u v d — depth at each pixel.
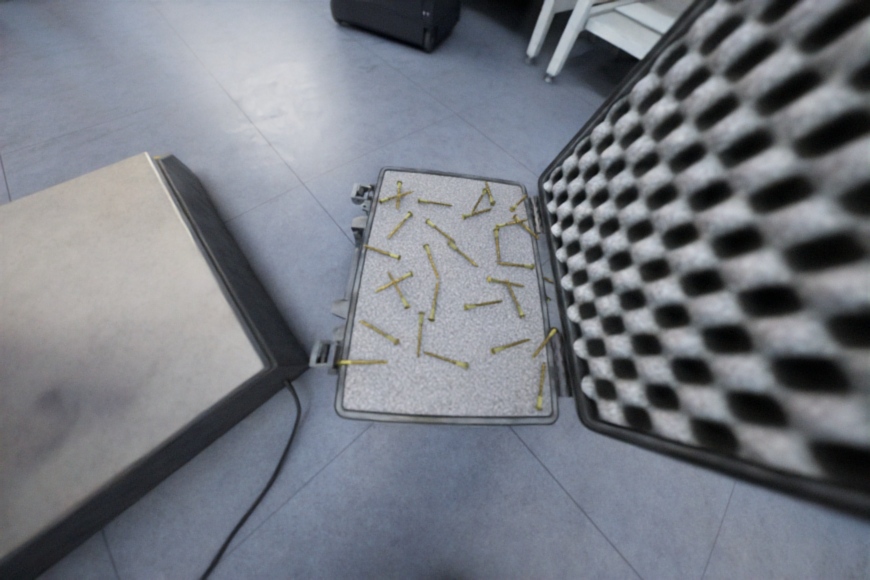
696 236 0.188
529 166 0.558
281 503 0.270
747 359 0.148
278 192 0.451
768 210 0.151
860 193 0.118
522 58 0.795
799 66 0.140
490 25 0.886
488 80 0.705
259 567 0.246
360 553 0.260
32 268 0.233
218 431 0.265
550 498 0.301
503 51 0.801
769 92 0.154
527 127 0.624
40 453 0.177
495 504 0.293
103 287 0.234
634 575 0.276
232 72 0.596
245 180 0.455
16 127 0.452
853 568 0.299
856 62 0.120
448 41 0.788
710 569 0.285
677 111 0.210
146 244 0.258
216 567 0.242
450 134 0.574
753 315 0.151
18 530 0.158
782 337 0.131
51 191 0.272
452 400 0.272
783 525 0.312
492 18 0.919
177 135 0.486
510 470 0.309
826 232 0.125
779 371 0.138
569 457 0.322
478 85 0.686
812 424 0.118
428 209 0.379
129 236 0.259
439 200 0.389
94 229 0.258
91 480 0.174
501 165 0.547
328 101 0.581
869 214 0.114
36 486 0.169
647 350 0.219
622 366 0.241
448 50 0.760
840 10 0.128
